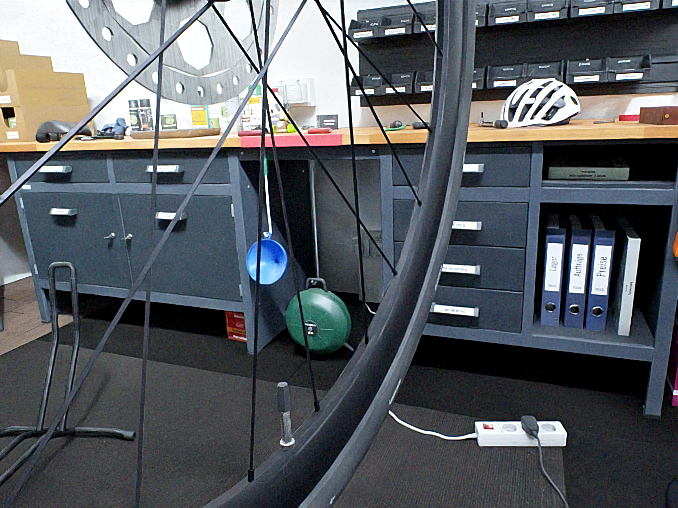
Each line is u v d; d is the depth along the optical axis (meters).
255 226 1.902
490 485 1.238
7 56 2.481
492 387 1.676
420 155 1.523
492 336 1.589
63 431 1.433
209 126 2.345
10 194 0.165
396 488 1.244
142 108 2.366
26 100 2.367
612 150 1.831
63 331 2.292
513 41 1.928
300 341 1.861
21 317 2.484
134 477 1.324
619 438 1.391
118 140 1.992
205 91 0.276
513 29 1.912
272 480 0.287
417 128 1.678
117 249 2.094
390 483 1.261
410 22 1.884
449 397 1.630
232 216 1.827
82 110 2.661
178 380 1.807
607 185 1.373
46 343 2.164
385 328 0.409
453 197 0.499
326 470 0.332
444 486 1.242
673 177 1.469
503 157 1.436
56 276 2.281
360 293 2.494
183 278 2.002
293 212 2.189
